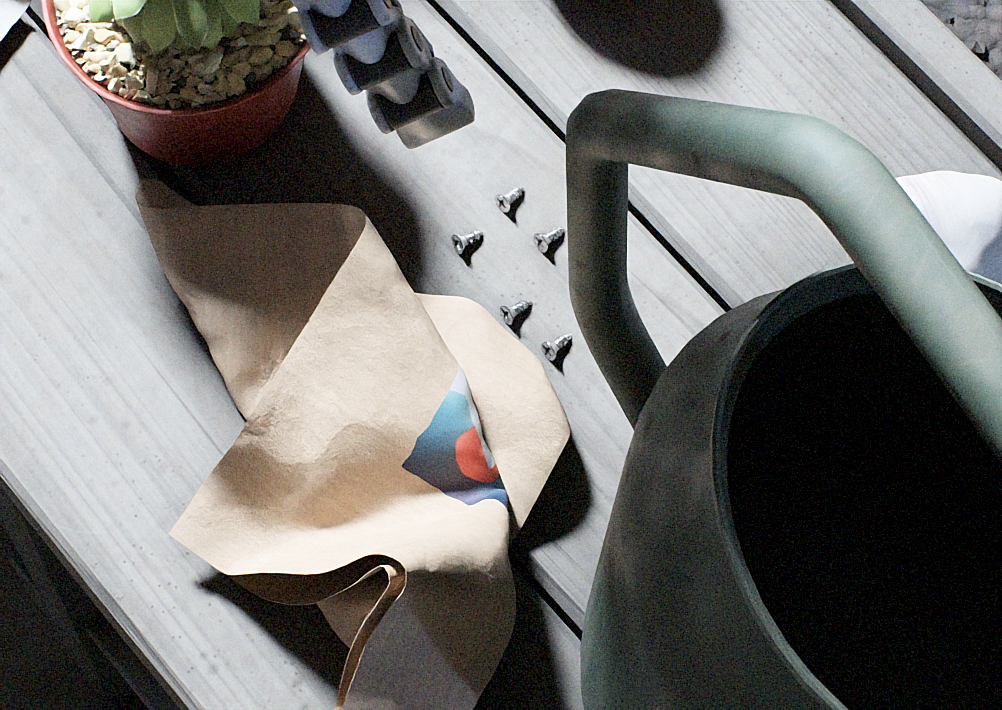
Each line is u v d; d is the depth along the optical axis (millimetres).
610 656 755
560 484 885
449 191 927
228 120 879
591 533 878
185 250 883
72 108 936
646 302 913
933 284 574
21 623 1781
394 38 679
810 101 948
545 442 868
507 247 919
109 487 878
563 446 870
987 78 941
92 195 922
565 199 928
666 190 931
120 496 877
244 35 861
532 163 933
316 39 663
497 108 942
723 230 925
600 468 887
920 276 575
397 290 859
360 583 840
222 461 855
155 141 899
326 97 941
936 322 573
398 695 822
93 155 928
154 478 880
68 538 870
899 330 757
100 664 1647
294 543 860
